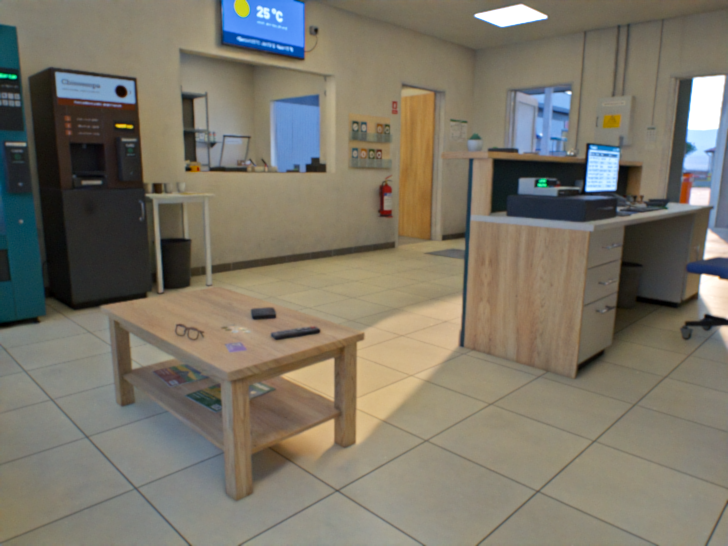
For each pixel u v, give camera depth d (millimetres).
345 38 5754
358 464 1803
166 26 4368
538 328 2668
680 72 5742
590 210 2526
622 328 3419
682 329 3197
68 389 2370
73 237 3544
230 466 1582
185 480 1694
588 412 2213
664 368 2722
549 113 17179
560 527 1490
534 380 2549
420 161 7542
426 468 1784
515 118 7394
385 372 2629
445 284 4679
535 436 2008
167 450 1873
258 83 11215
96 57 4025
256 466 1782
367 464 1804
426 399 2325
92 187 3635
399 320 3542
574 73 6565
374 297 4170
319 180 5789
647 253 4026
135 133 3754
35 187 3863
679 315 3748
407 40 6455
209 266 4456
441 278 4937
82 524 1473
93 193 3594
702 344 3112
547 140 17346
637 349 3013
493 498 1622
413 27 6360
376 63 6141
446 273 5180
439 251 6548
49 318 3473
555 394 2391
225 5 4634
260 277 4877
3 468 1738
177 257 4312
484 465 1806
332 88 5790
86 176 3710
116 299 3870
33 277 3284
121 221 3756
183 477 1710
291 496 1621
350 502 1595
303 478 1717
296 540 1427
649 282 4043
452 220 7678
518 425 2094
